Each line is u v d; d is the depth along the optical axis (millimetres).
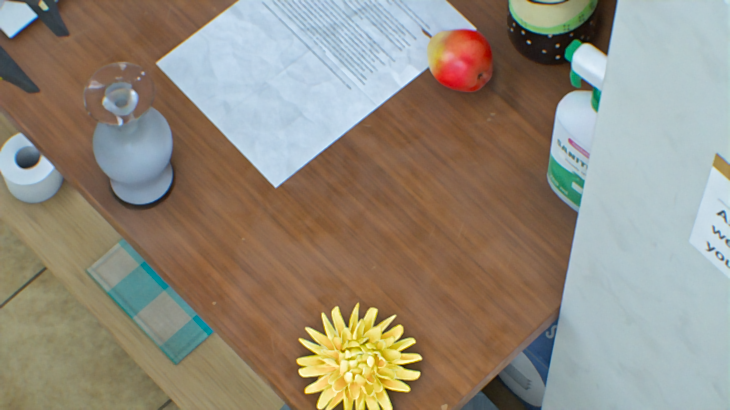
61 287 2894
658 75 1429
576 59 1762
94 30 2078
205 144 2018
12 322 2871
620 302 1797
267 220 1980
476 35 1994
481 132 2021
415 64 2056
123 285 2715
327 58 2059
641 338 1817
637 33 1409
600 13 2082
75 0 2094
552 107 2033
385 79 2048
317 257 1963
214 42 2069
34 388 2827
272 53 2063
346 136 2020
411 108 2034
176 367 2667
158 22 2081
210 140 2020
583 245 1774
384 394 1883
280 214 1983
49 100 2042
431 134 2021
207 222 1980
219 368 2666
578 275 1835
